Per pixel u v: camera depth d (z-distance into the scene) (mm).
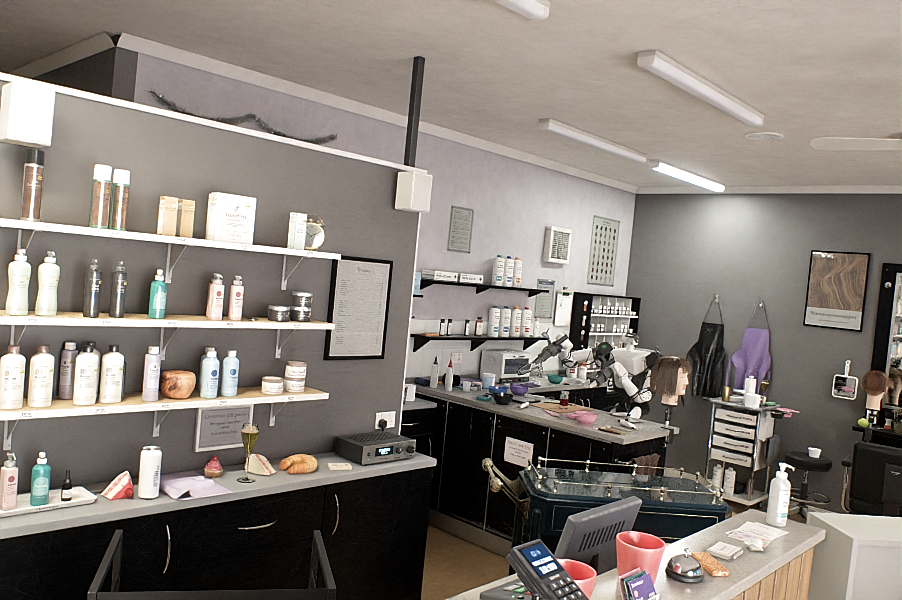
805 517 5873
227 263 2800
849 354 5781
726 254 6510
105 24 3388
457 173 5336
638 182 6797
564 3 2624
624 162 5803
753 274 6337
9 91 2100
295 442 3104
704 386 6552
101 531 2251
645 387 4884
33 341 2328
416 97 3458
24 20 3428
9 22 3481
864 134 4086
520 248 5942
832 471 5828
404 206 3280
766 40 2783
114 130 2450
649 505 3127
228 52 3691
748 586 1693
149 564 2375
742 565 1762
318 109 4419
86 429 2473
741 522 2108
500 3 2518
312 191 3050
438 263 5281
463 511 4716
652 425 4419
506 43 3141
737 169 5605
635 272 7127
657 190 6972
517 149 5694
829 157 4808
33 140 2138
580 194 6481
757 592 1782
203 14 3123
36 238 2307
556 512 3087
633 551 1552
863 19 2477
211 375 2599
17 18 3404
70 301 2399
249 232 2657
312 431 3163
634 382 5026
